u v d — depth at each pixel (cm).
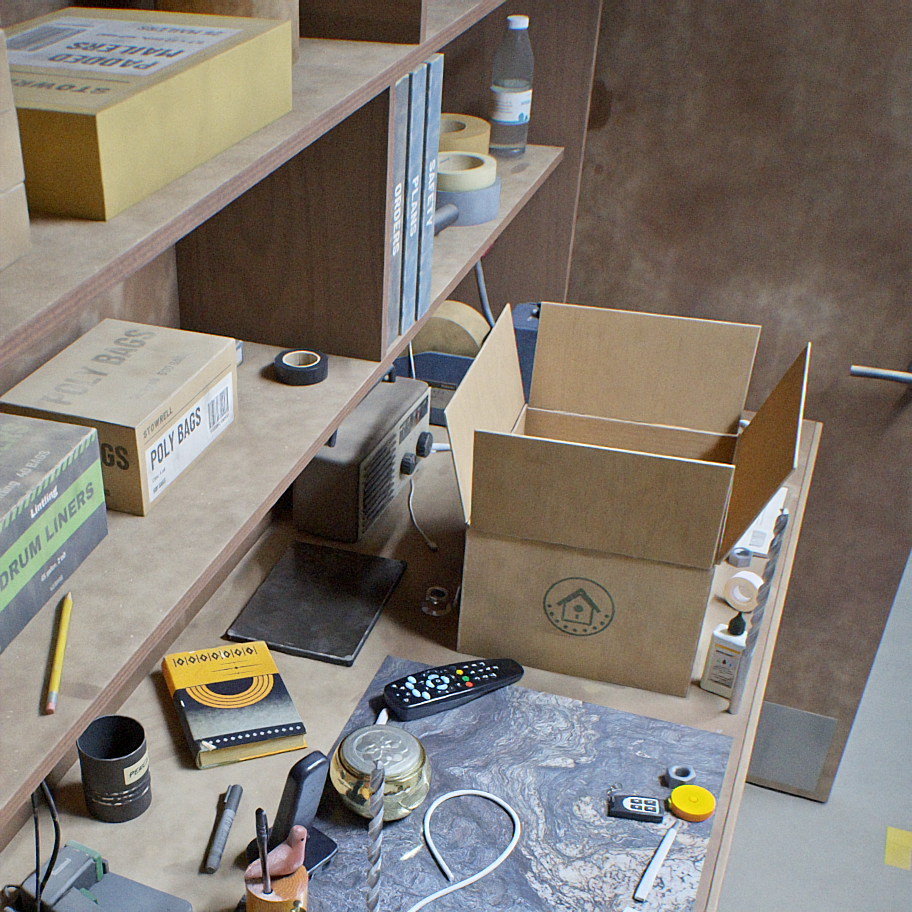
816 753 268.3
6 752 97.5
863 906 252.4
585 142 220.8
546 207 221.3
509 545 162.5
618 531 154.7
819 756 268.3
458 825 149.1
